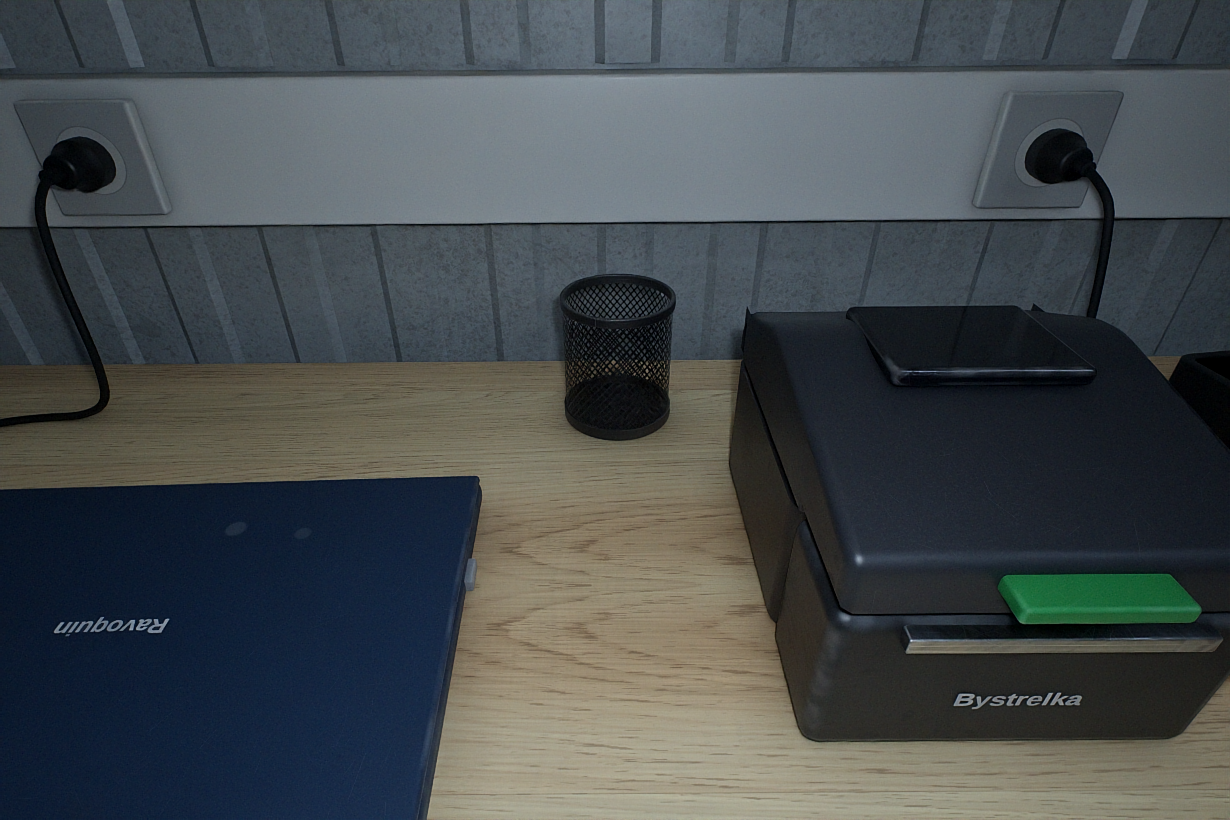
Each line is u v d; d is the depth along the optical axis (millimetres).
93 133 500
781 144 518
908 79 493
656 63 521
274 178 531
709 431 502
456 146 518
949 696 276
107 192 524
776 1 492
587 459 474
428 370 582
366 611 331
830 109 504
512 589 375
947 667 265
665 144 518
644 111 505
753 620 355
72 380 572
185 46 512
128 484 455
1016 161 513
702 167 527
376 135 513
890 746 297
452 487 411
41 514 393
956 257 601
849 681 270
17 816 252
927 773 287
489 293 625
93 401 544
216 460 476
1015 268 613
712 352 653
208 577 351
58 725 282
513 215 548
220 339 644
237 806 254
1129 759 292
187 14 501
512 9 495
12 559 363
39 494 408
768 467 348
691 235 595
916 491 255
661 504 434
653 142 517
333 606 334
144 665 306
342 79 492
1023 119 497
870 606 245
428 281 614
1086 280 619
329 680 299
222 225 553
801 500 290
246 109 503
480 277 616
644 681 325
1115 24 506
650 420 493
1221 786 282
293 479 458
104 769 266
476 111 504
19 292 623
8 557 364
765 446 354
